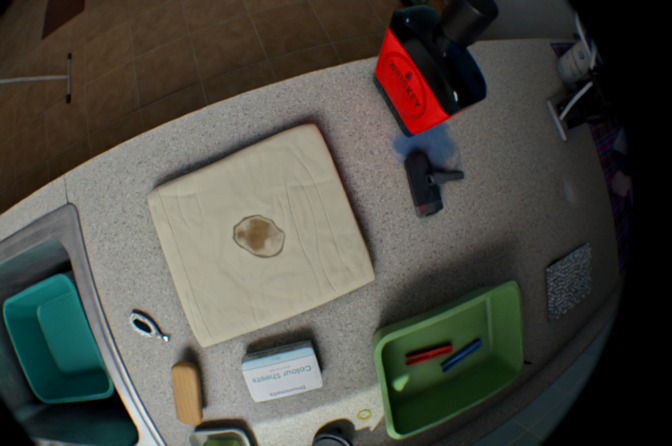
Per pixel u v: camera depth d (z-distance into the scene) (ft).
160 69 4.516
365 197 1.299
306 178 1.209
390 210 1.293
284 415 1.188
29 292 1.678
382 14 4.655
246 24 4.608
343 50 4.549
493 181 1.310
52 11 4.787
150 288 1.252
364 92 1.353
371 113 1.342
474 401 0.975
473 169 1.316
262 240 1.178
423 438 1.161
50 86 4.530
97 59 4.571
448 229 1.284
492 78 1.378
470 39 0.709
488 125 1.343
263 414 1.188
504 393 1.179
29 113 4.471
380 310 1.245
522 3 2.762
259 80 4.479
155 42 4.585
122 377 1.187
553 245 1.272
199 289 1.161
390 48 1.056
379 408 1.190
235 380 1.208
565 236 1.277
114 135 4.389
